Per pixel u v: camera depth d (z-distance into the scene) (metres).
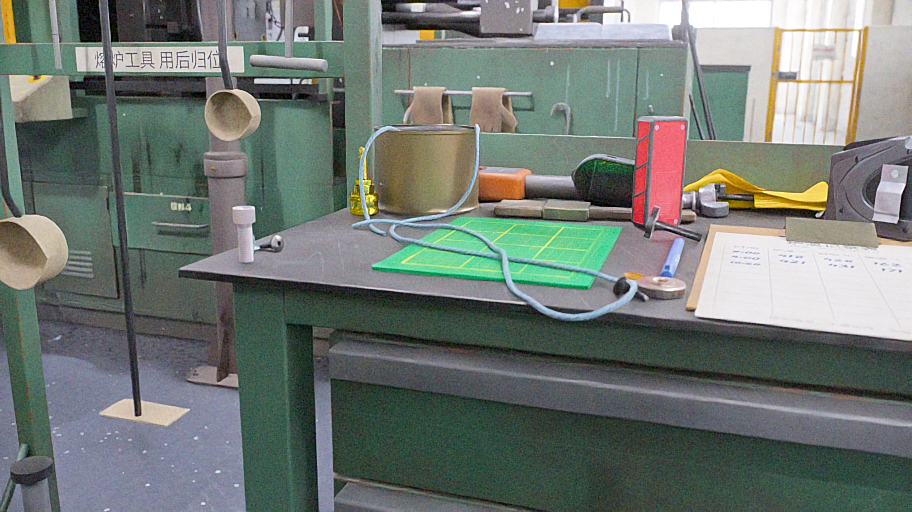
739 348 0.531
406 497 0.632
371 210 0.860
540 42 2.292
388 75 2.448
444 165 0.856
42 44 1.202
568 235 0.755
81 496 1.763
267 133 2.512
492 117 2.291
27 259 1.290
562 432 0.584
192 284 2.732
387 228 0.796
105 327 2.925
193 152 2.615
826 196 0.864
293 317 0.637
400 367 0.584
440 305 0.593
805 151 0.917
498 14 2.509
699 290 0.565
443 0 2.587
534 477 0.600
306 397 0.689
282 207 2.553
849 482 0.527
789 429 0.504
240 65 1.102
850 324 0.488
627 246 0.723
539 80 2.305
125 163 2.711
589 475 0.585
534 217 0.857
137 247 2.758
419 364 0.578
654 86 2.208
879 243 0.727
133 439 2.041
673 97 2.199
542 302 0.542
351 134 1.054
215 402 2.276
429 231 0.783
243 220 0.635
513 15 2.495
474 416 0.605
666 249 0.712
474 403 0.602
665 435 0.560
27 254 1.290
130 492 1.783
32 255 1.290
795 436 0.504
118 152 1.137
